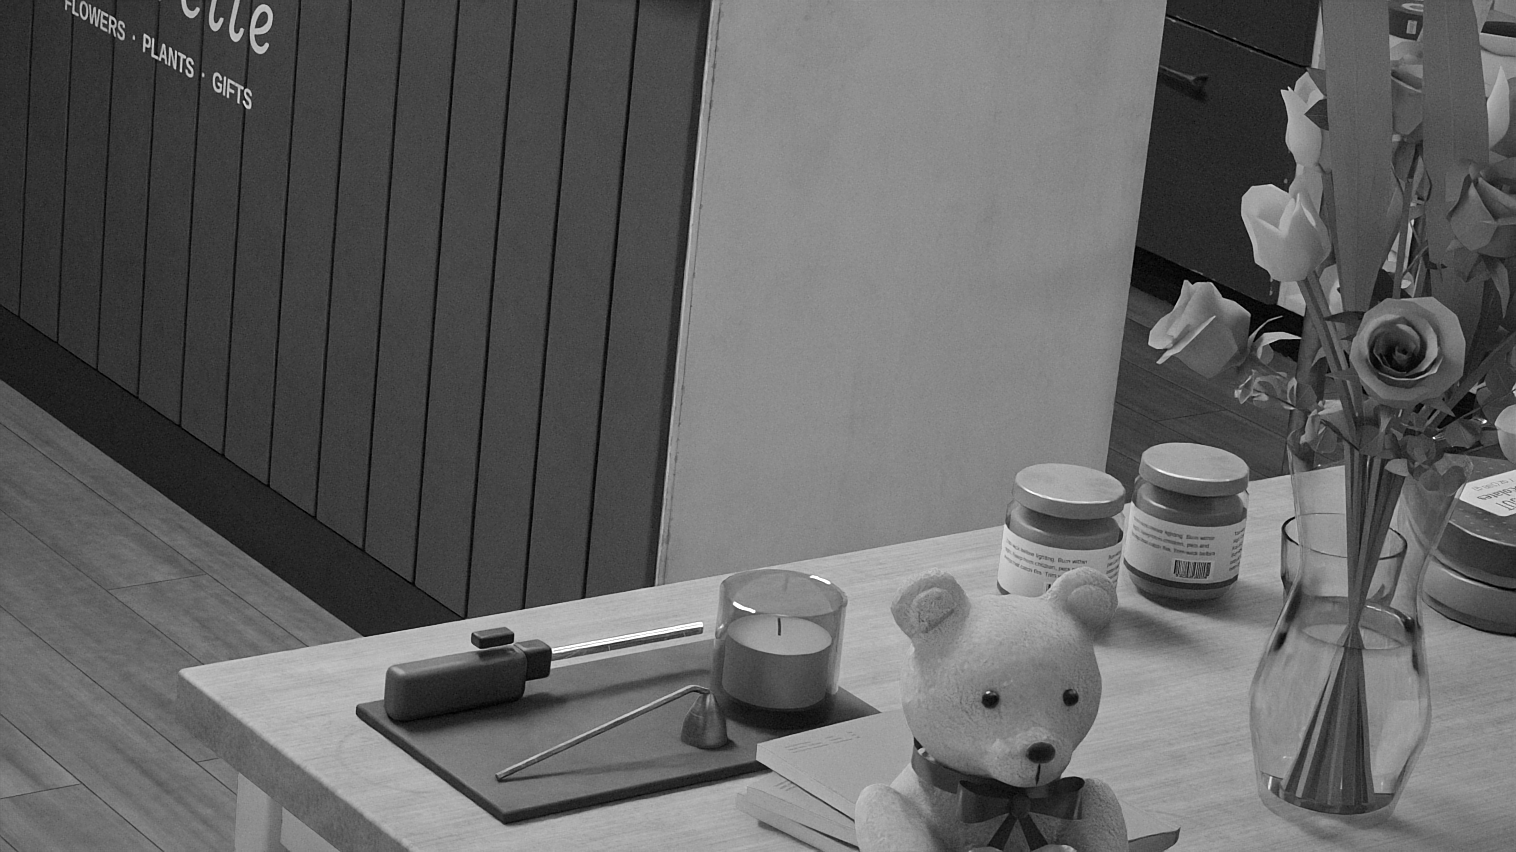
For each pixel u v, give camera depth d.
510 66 4.269
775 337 4.170
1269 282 5.829
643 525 4.165
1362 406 2.512
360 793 2.469
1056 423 4.440
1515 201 2.361
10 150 5.208
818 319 4.196
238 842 2.639
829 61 4.098
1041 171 4.311
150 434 5.000
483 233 4.341
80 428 5.148
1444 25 2.335
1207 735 2.675
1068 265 4.376
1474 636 2.883
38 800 4.170
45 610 4.628
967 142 4.238
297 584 4.753
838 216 4.168
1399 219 2.485
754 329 4.151
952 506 4.389
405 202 4.458
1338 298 2.597
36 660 4.496
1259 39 5.787
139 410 5.016
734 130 4.055
